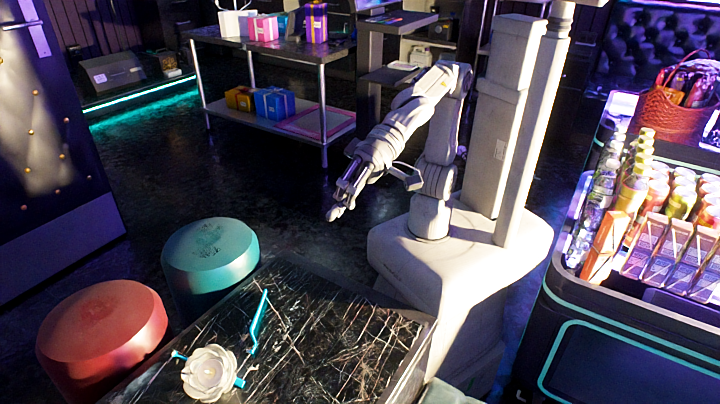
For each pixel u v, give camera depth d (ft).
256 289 3.205
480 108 3.337
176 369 2.611
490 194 3.537
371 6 7.148
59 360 2.452
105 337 2.573
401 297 3.600
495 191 3.486
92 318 2.692
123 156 9.329
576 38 11.074
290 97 9.453
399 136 2.129
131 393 2.467
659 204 4.028
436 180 3.053
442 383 3.271
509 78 3.036
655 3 9.745
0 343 5.101
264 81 13.961
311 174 8.768
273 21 8.408
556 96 9.778
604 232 3.638
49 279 6.057
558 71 2.512
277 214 7.538
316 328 2.903
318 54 7.611
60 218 5.899
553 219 7.538
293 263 3.463
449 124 2.880
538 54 2.516
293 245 6.815
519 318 5.599
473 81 12.301
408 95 2.224
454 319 3.663
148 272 6.226
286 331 2.877
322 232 7.116
